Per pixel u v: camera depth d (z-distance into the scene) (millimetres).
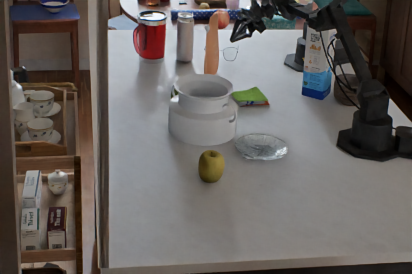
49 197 2900
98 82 1599
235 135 2410
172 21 3819
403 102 5175
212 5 4091
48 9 4785
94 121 1957
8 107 743
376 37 5572
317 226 1965
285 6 2656
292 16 2683
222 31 3309
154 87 2718
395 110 2652
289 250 1862
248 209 2020
